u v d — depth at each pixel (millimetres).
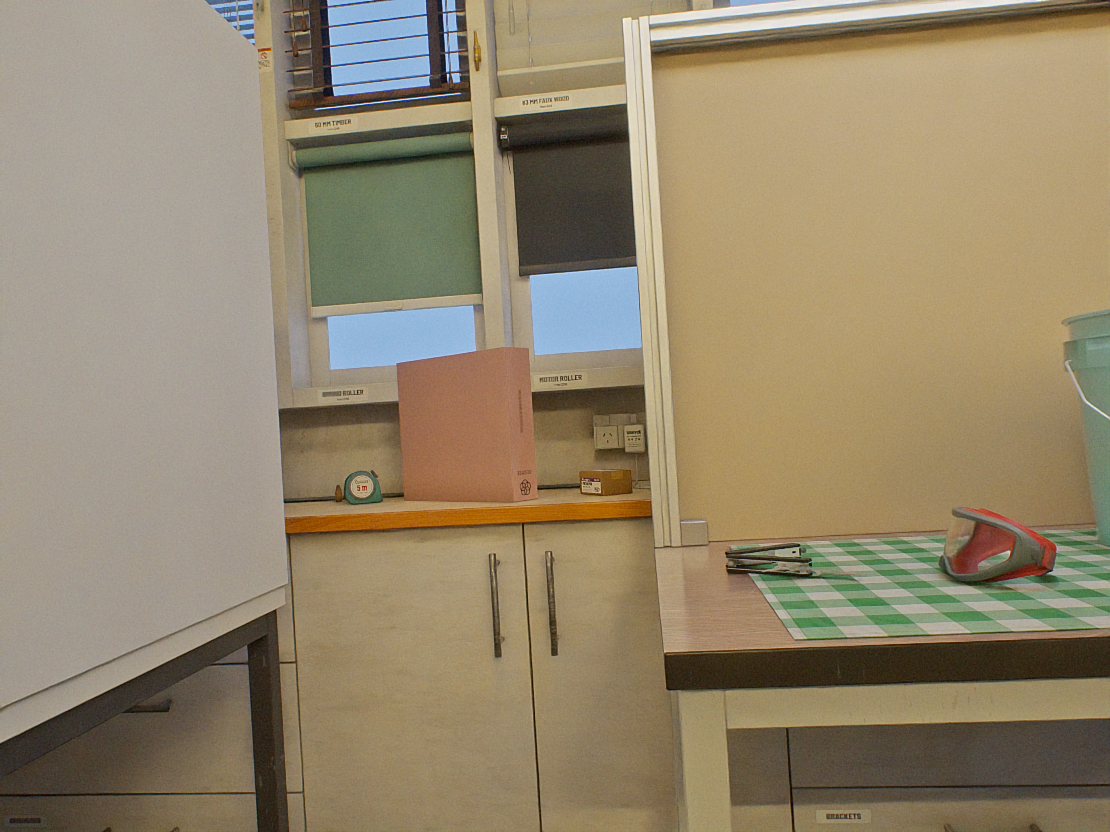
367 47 1957
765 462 1330
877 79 1317
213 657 1136
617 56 1846
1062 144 1292
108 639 902
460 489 1614
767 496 1330
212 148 1184
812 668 702
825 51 1325
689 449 1341
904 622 759
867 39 1319
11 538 777
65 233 875
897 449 1312
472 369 1582
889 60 1316
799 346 1326
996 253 1300
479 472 1579
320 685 1515
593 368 1783
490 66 1837
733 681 708
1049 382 1292
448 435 1631
